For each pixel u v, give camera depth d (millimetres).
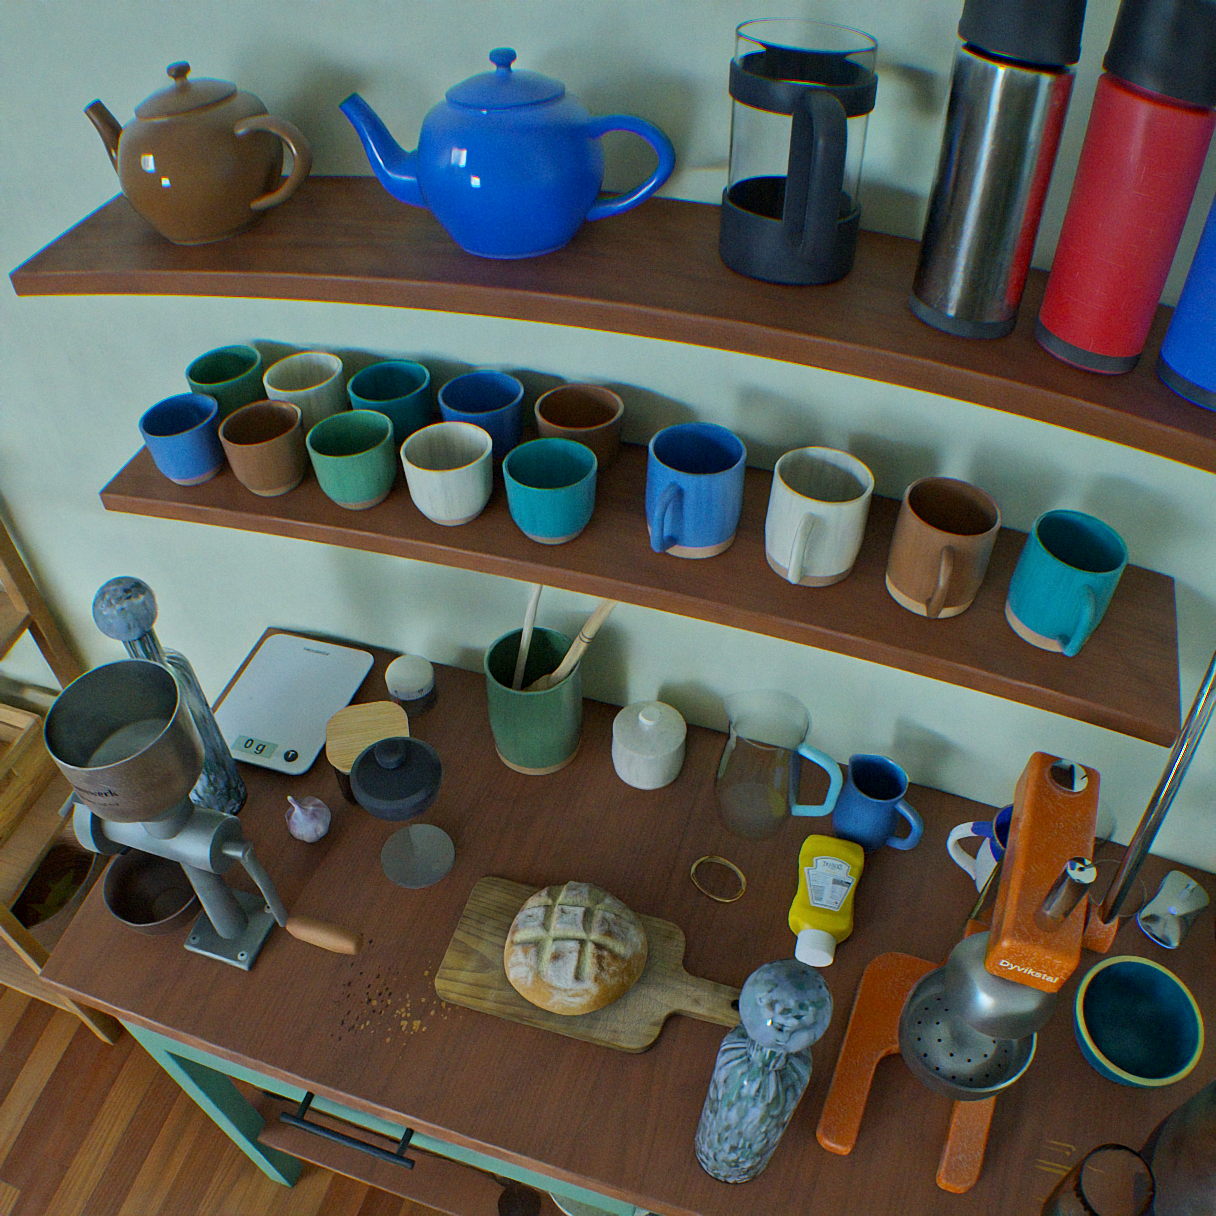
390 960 1148
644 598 874
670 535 859
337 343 983
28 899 2093
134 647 1014
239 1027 1115
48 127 824
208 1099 1514
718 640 1166
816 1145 1017
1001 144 492
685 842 1209
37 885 2113
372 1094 1069
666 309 638
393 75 713
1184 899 1110
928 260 588
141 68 750
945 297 595
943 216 554
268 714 1321
